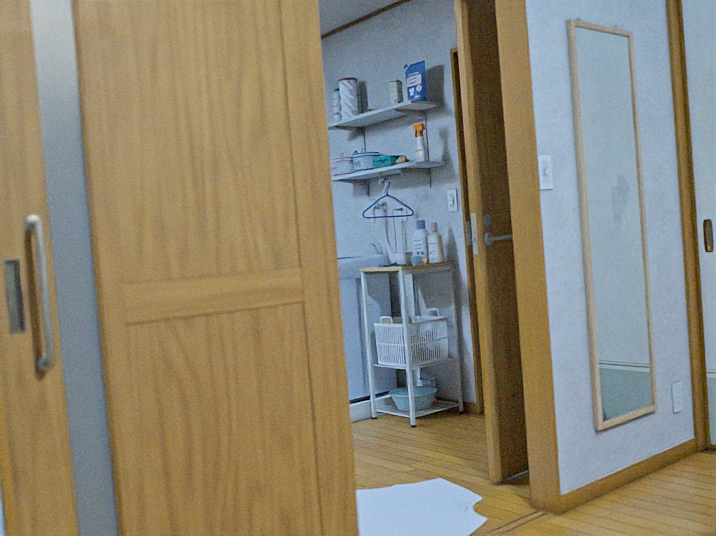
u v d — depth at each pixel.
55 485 1.654
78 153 1.714
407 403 4.232
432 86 4.344
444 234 4.367
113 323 1.743
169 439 1.824
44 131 1.669
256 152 1.989
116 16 1.766
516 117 2.675
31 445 1.626
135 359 1.777
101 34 1.743
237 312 1.945
